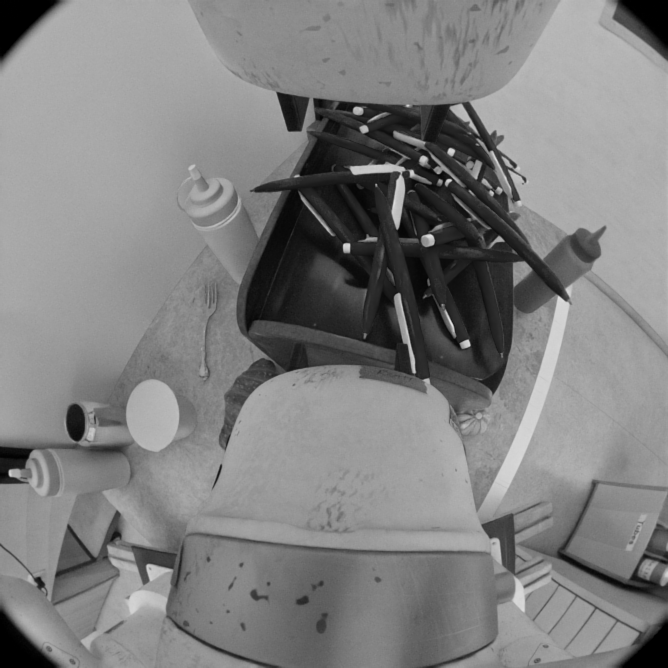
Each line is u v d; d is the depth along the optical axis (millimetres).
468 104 208
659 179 520
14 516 283
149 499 349
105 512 807
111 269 312
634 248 861
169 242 392
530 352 396
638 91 330
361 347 179
